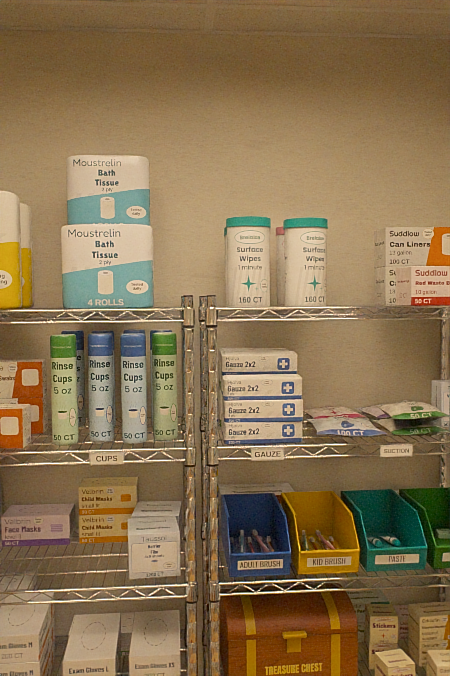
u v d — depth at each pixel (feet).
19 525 6.096
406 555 5.455
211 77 6.518
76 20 6.184
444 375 6.749
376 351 6.792
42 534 6.114
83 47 6.410
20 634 5.318
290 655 5.672
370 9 5.988
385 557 5.444
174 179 6.544
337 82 6.614
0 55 6.355
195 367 6.660
